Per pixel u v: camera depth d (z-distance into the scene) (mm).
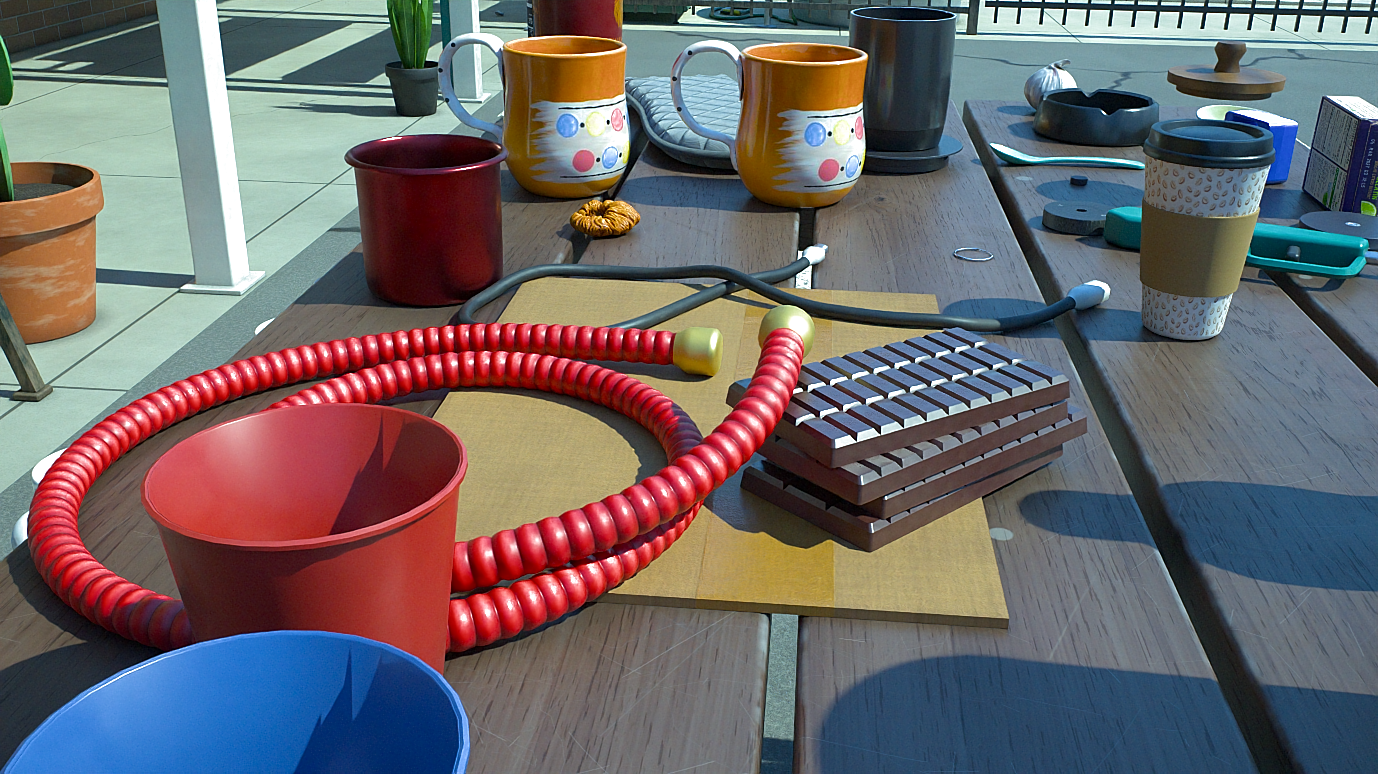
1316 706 408
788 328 526
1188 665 427
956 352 563
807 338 529
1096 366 669
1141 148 1124
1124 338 701
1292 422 604
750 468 523
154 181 3783
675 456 520
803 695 410
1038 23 7170
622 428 578
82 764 254
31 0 5883
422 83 4608
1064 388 538
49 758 245
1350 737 394
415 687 266
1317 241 804
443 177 699
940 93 1019
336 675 276
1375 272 814
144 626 418
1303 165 1075
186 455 358
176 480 353
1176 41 6628
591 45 967
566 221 892
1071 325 733
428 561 338
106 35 6284
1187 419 606
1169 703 408
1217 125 695
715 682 414
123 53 5815
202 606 328
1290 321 730
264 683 276
